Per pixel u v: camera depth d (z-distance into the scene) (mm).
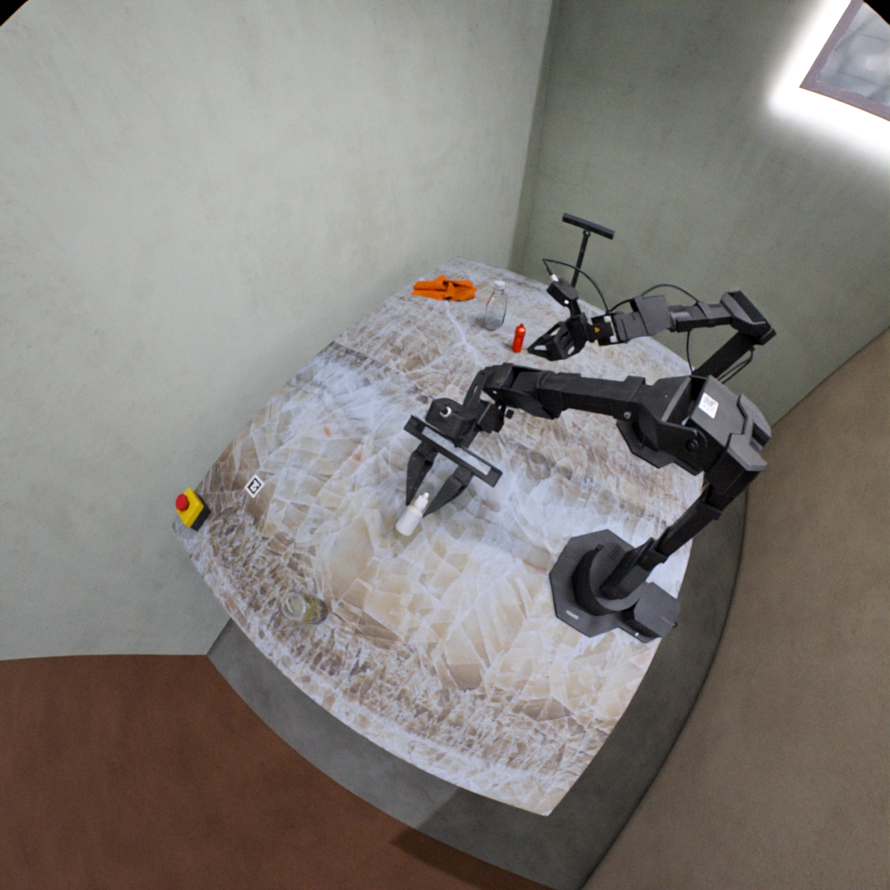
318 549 551
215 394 655
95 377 302
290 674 429
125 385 381
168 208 257
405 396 718
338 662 451
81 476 331
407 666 455
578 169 1029
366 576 531
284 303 697
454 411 341
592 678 427
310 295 758
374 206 697
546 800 295
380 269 925
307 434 672
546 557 546
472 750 370
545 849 544
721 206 684
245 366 704
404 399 714
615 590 385
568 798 690
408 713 409
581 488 610
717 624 1034
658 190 853
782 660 528
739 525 1297
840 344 608
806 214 420
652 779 665
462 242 1189
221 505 586
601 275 1582
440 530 573
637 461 640
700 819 357
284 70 203
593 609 459
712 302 1140
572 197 1223
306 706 947
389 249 889
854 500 485
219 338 576
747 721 501
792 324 788
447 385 733
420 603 510
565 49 461
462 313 874
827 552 548
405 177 683
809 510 735
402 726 395
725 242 810
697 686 885
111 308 272
